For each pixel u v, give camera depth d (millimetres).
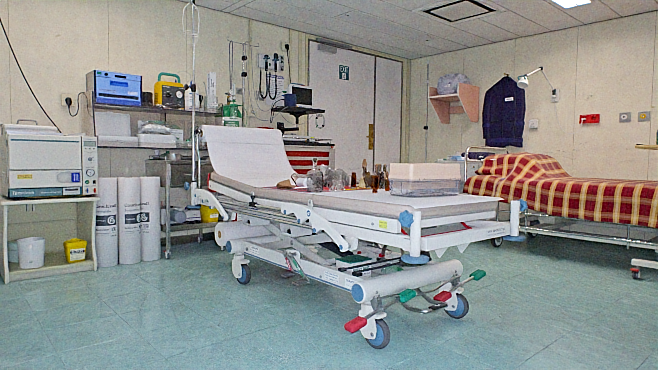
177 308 2166
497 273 2914
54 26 3059
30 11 2964
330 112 4800
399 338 1839
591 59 4093
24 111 2969
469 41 4768
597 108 4066
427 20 4064
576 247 3827
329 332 1893
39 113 3026
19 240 2694
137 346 1729
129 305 2201
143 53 3463
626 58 3885
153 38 3509
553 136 4365
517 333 1908
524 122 4508
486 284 2653
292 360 1627
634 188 2932
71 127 3159
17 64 2898
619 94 3932
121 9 3341
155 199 3144
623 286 2648
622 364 1629
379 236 1640
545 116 4418
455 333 1899
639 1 3514
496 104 4720
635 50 3833
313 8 3777
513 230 1896
